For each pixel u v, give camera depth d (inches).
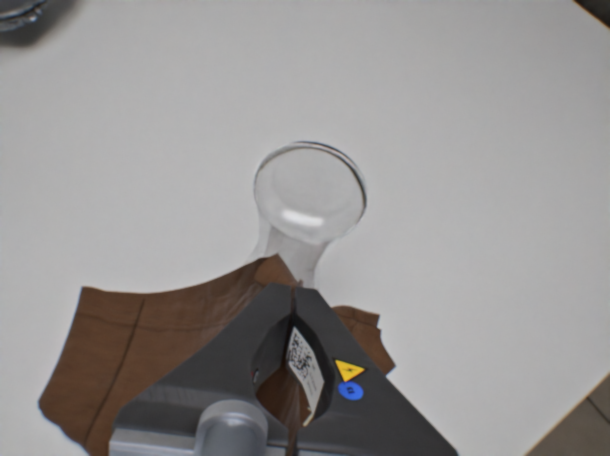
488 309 12.75
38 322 10.37
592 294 13.71
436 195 14.69
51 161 12.72
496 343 12.23
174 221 12.42
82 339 10.03
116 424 3.89
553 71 19.85
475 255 13.68
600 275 14.16
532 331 12.63
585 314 13.27
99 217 12.06
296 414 8.29
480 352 12.00
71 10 16.22
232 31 17.26
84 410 9.22
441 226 14.04
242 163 13.93
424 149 15.74
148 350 10.24
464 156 15.92
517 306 12.98
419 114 16.68
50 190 12.23
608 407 45.29
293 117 15.40
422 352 11.70
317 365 5.61
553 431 42.94
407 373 11.33
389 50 18.46
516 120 17.54
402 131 16.02
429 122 16.54
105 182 12.67
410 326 12.03
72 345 9.90
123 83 14.80
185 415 4.11
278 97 15.79
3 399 9.43
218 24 17.33
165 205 12.63
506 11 21.90
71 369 9.62
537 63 19.96
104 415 9.26
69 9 16.23
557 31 21.77
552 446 42.15
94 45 15.49
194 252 12.03
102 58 15.23
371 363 5.33
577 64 20.52
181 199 12.83
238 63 16.35
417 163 15.31
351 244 13.08
